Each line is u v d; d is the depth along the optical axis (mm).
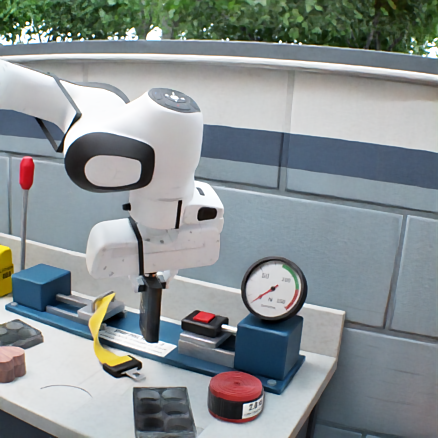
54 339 1021
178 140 702
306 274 1045
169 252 840
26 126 1260
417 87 898
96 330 1005
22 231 1155
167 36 8486
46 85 732
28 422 793
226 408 798
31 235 1314
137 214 772
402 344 993
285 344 895
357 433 1064
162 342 1025
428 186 923
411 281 966
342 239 1004
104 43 1245
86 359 960
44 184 1267
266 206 1053
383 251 977
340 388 1060
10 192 1322
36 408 789
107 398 844
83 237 1247
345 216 994
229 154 1064
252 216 1068
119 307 1107
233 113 1045
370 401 1039
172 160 715
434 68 968
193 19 7549
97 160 680
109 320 1099
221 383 836
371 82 929
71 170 692
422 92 896
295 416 831
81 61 1161
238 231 1086
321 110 975
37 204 1288
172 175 729
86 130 680
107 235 790
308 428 1049
